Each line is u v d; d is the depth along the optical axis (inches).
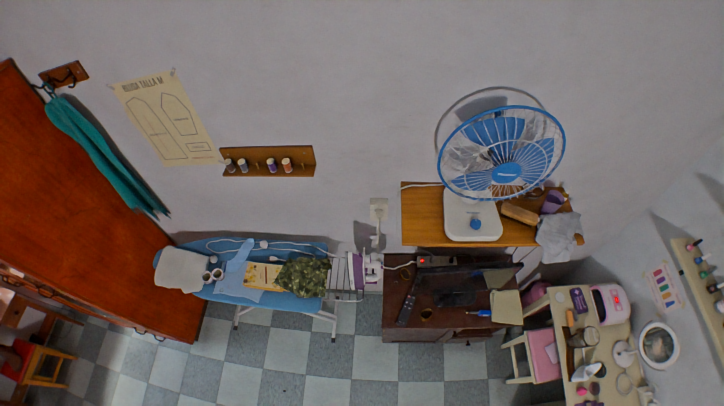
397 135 33.43
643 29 18.32
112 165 38.46
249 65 26.66
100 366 63.81
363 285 46.49
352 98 29.65
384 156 36.43
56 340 67.19
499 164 23.92
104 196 41.66
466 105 29.04
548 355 49.25
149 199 47.90
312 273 45.81
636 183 35.42
